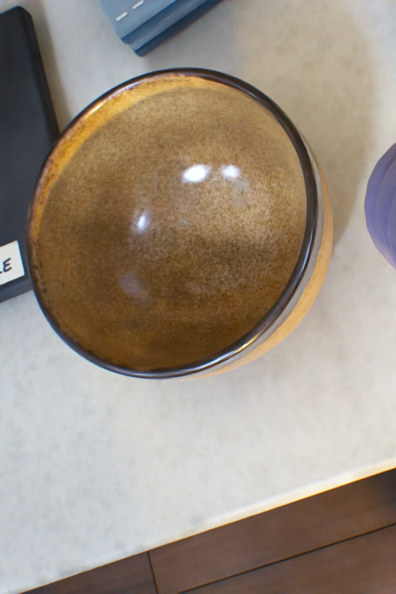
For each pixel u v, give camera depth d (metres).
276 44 0.376
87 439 0.356
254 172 0.339
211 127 0.332
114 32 0.371
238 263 0.339
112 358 0.283
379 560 1.080
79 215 0.326
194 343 0.320
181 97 0.316
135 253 0.344
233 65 0.380
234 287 0.337
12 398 0.371
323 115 0.361
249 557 1.128
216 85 0.300
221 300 0.336
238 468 0.334
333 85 0.363
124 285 0.335
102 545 0.343
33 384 0.370
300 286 0.270
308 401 0.332
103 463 0.351
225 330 0.324
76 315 0.304
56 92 0.405
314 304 0.341
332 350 0.335
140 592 1.160
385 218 0.072
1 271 0.370
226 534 1.145
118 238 0.341
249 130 0.324
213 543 1.147
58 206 0.315
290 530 1.121
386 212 0.072
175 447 0.344
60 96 0.403
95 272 0.328
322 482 0.324
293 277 0.267
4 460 0.365
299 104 0.365
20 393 0.371
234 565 1.132
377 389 0.326
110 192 0.336
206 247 0.345
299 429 0.331
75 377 0.365
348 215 0.346
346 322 0.336
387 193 0.072
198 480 0.338
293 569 1.108
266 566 1.119
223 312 0.332
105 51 0.402
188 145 0.341
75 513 0.349
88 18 0.410
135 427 0.351
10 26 0.402
